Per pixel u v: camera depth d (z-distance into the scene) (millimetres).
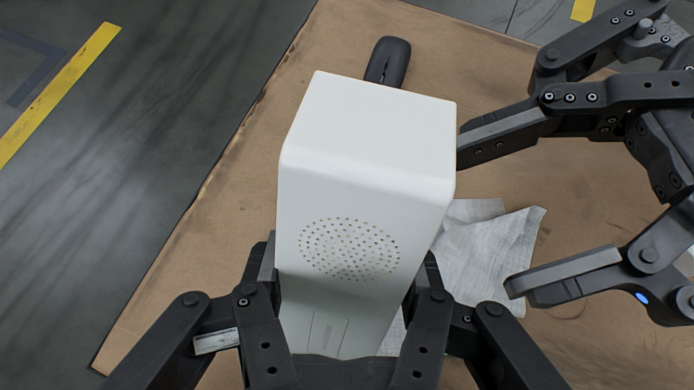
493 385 143
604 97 166
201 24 1608
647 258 143
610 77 165
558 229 542
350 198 128
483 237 514
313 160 122
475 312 147
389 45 622
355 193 126
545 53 179
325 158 122
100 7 1627
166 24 1603
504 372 131
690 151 154
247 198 547
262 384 111
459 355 152
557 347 485
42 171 1347
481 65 644
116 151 1383
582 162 582
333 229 140
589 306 504
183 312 139
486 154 185
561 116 175
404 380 114
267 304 144
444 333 130
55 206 1302
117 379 116
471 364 151
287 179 126
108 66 1518
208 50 1559
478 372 148
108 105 1452
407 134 134
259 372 114
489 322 142
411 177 122
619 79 163
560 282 153
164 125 1427
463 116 607
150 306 490
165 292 497
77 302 1191
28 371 1117
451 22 677
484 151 182
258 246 181
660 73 160
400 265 148
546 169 576
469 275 493
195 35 1585
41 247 1250
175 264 510
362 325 184
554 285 153
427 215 127
